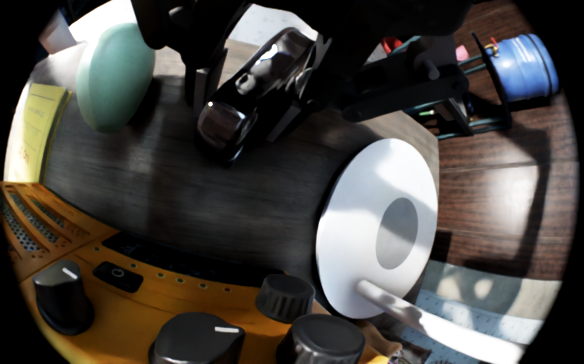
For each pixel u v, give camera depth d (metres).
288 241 0.129
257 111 0.079
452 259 0.752
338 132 0.148
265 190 0.124
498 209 0.515
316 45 0.057
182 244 0.102
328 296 0.121
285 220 0.128
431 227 0.177
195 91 0.067
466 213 0.734
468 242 0.675
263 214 0.123
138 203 0.092
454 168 0.855
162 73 0.097
